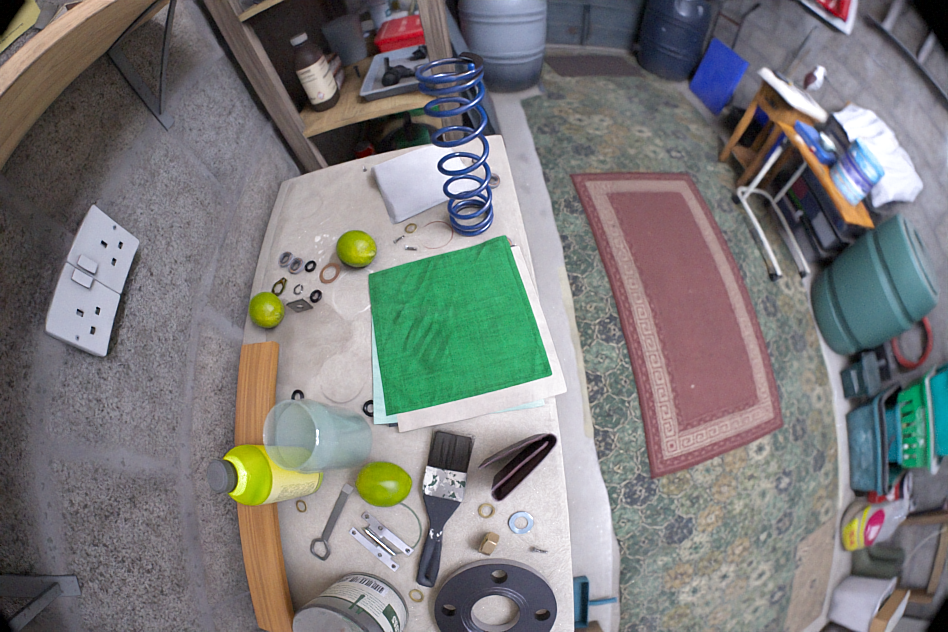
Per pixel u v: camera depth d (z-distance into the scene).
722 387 1.060
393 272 0.465
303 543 0.340
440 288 0.443
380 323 0.437
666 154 1.540
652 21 1.490
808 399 0.956
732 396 1.040
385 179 0.519
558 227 1.402
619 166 1.518
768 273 1.210
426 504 0.341
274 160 0.562
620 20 1.821
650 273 1.272
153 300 0.278
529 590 0.284
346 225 0.516
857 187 0.537
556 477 0.350
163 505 0.230
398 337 0.427
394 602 0.283
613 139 1.604
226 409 0.400
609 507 0.981
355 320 0.449
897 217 0.419
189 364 0.336
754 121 1.458
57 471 0.094
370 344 0.433
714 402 1.045
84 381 0.159
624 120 1.674
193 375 0.341
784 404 0.980
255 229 0.513
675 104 1.749
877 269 0.577
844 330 0.861
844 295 0.821
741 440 0.968
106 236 0.180
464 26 1.446
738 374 1.066
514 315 0.418
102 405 0.180
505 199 0.499
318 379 0.423
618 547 0.918
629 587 0.841
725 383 1.064
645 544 0.899
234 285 0.453
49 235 0.108
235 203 0.448
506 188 0.508
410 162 0.524
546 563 0.311
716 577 0.773
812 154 0.731
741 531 0.827
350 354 0.431
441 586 0.311
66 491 0.097
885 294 0.543
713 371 1.090
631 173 1.488
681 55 1.596
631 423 1.075
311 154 0.621
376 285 0.459
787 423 0.946
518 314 0.418
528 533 0.328
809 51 0.644
